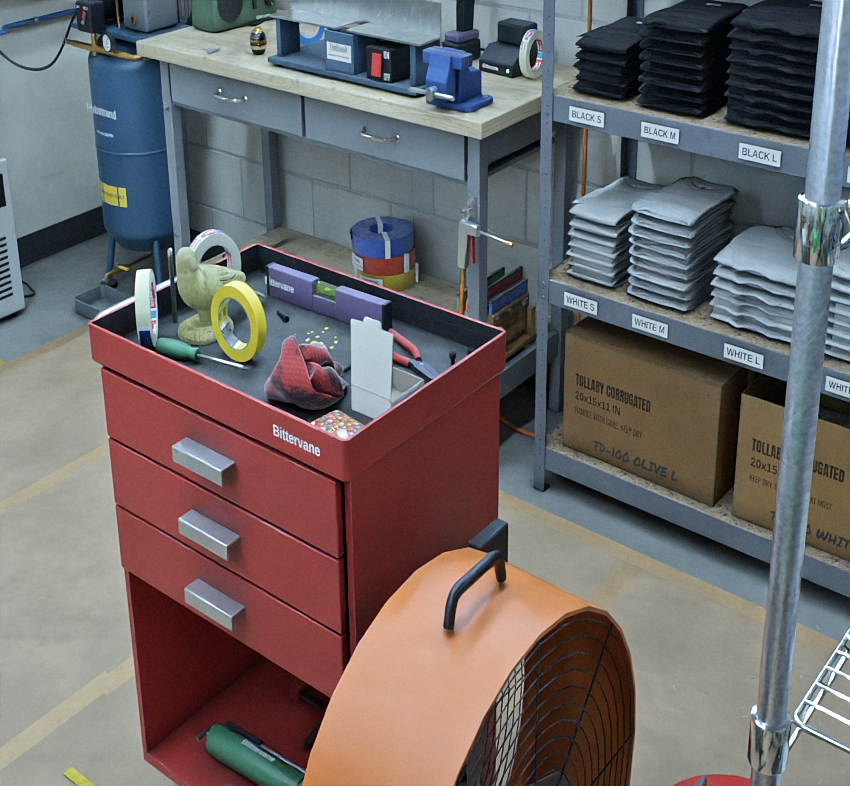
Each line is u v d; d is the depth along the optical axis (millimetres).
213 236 2429
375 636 1860
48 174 5278
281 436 1996
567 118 3326
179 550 2278
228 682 2758
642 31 3170
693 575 3370
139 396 2230
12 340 4660
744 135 3014
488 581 1934
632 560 3429
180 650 2613
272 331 2360
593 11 3757
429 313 2325
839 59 944
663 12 3195
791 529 1079
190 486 2201
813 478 3179
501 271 3997
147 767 2795
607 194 3536
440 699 1761
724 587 3323
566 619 2151
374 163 4502
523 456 3904
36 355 4549
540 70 3744
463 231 3516
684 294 3303
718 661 3071
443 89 3411
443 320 2306
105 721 2923
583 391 3586
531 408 4164
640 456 3511
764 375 3356
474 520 2274
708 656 3087
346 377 2197
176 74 4208
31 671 3076
